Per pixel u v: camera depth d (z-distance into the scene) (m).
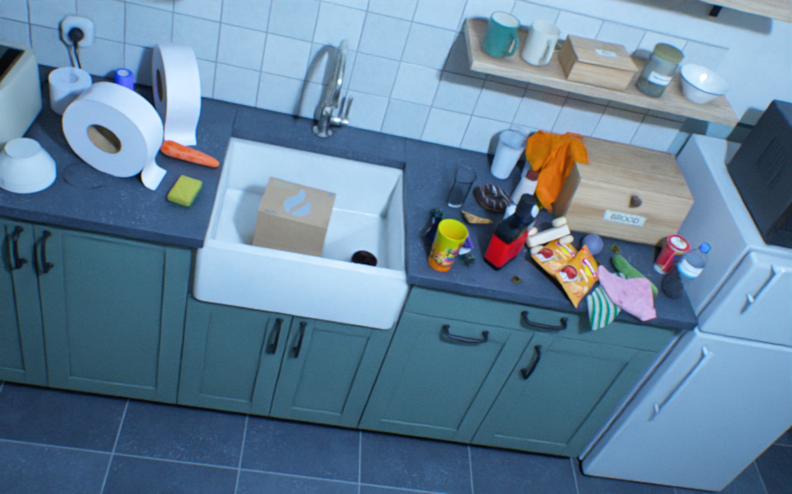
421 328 2.229
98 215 1.908
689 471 2.725
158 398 2.470
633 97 2.079
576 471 2.797
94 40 2.232
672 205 2.259
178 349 2.297
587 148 2.323
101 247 2.017
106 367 2.371
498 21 2.049
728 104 2.178
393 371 2.370
